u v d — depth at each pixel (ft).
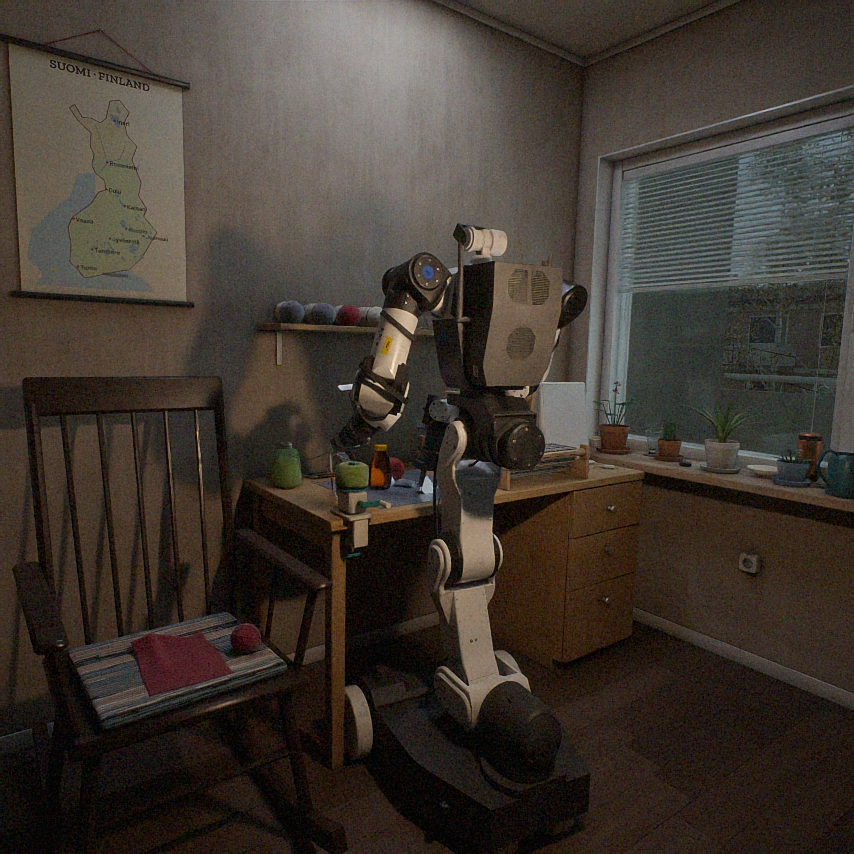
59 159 5.718
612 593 8.092
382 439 8.180
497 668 5.688
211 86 6.437
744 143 8.103
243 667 4.733
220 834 5.091
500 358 4.903
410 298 4.865
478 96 8.478
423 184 8.112
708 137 8.470
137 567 6.538
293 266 7.184
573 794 5.050
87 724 4.143
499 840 4.740
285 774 5.824
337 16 7.160
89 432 6.128
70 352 5.954
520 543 8.172
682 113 8.395
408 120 7.871
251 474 7.166
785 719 6.914
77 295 5.889
